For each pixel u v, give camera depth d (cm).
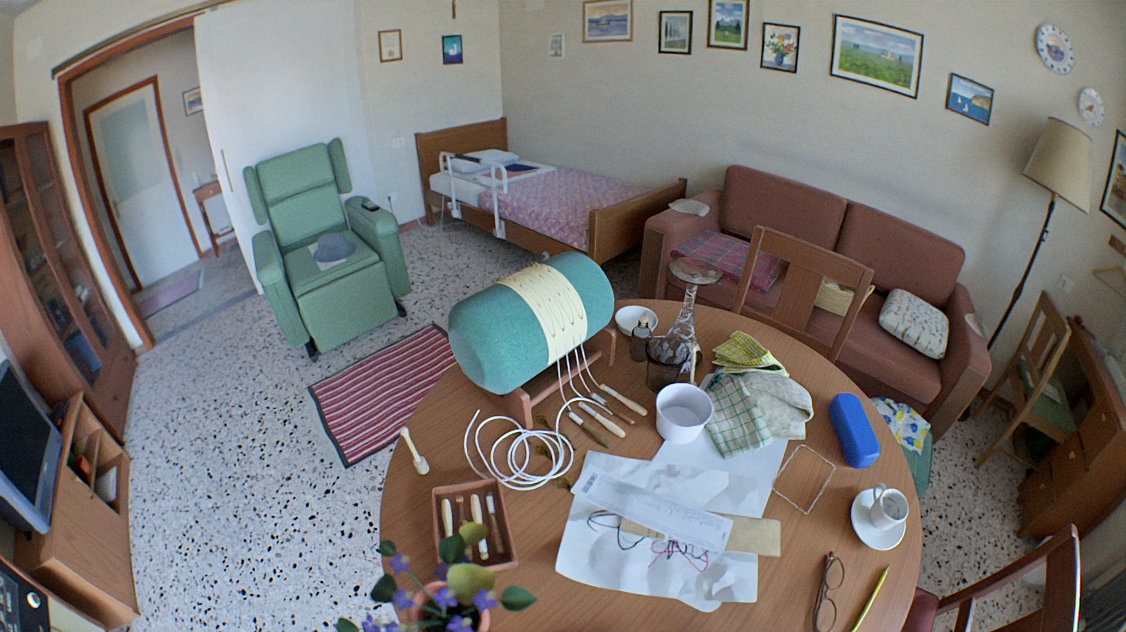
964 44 83.9
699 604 35.1
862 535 37.0
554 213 214.7
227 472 109.2
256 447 124.0
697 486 50.6
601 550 42.8
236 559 78.9
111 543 45.8
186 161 243.8
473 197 263.5
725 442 56.1
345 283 167.2
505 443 58.5
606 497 50.0
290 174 176.6
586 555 42.4
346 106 229.9
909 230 128.8
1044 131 59.8
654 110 234.9
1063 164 51.5
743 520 44.4
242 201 197.5
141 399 127.5
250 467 114.7
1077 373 70.0
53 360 58.1
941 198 127.5
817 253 98.3
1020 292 90.8
